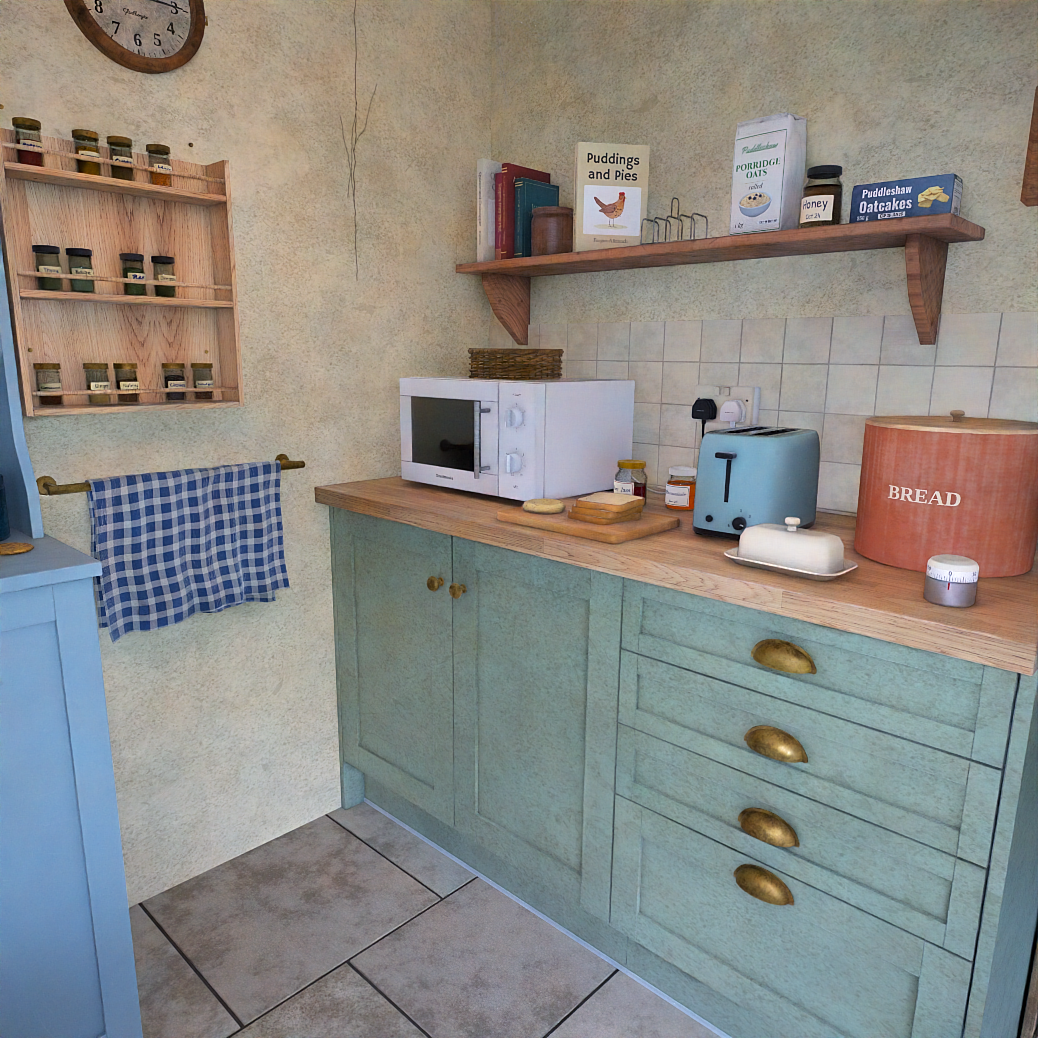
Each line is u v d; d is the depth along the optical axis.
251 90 1.694
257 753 1.959
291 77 1.754
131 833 1.754
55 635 1.156
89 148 1.439
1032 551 1.220
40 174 1.369
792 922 1.252
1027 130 1.355
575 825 1.559
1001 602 1.077
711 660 1.275
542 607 1.533
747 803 1.277
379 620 1.926
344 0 1.818
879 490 1.263
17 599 1.105
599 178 1.795
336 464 1.997
